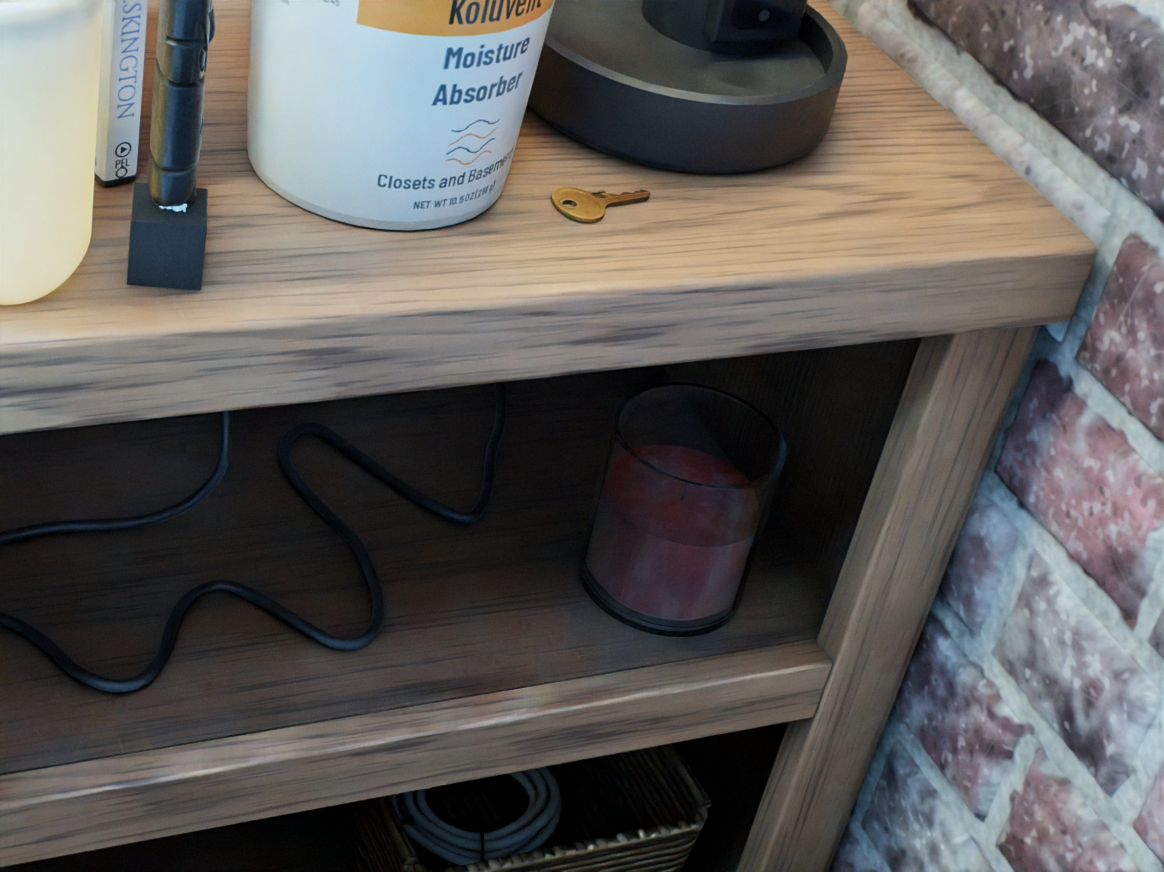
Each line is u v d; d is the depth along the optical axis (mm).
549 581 957
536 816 1109
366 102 699
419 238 734
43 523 929
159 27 638
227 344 677
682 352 757
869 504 900
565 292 720
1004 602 906
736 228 774
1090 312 833
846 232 784
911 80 905
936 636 949
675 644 934
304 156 722
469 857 1087
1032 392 865
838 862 1048
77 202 657
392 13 676
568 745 905
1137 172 790
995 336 840
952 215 808
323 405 1043
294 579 932
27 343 649
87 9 618
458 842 1089
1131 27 786
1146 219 797
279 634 901
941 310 794
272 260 707
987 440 880
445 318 705
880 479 890
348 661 893
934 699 954
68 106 630
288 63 706
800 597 975
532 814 1106
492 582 950
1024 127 859
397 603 929
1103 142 806
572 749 908
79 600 899
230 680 873
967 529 917
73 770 819
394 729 864
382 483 999
